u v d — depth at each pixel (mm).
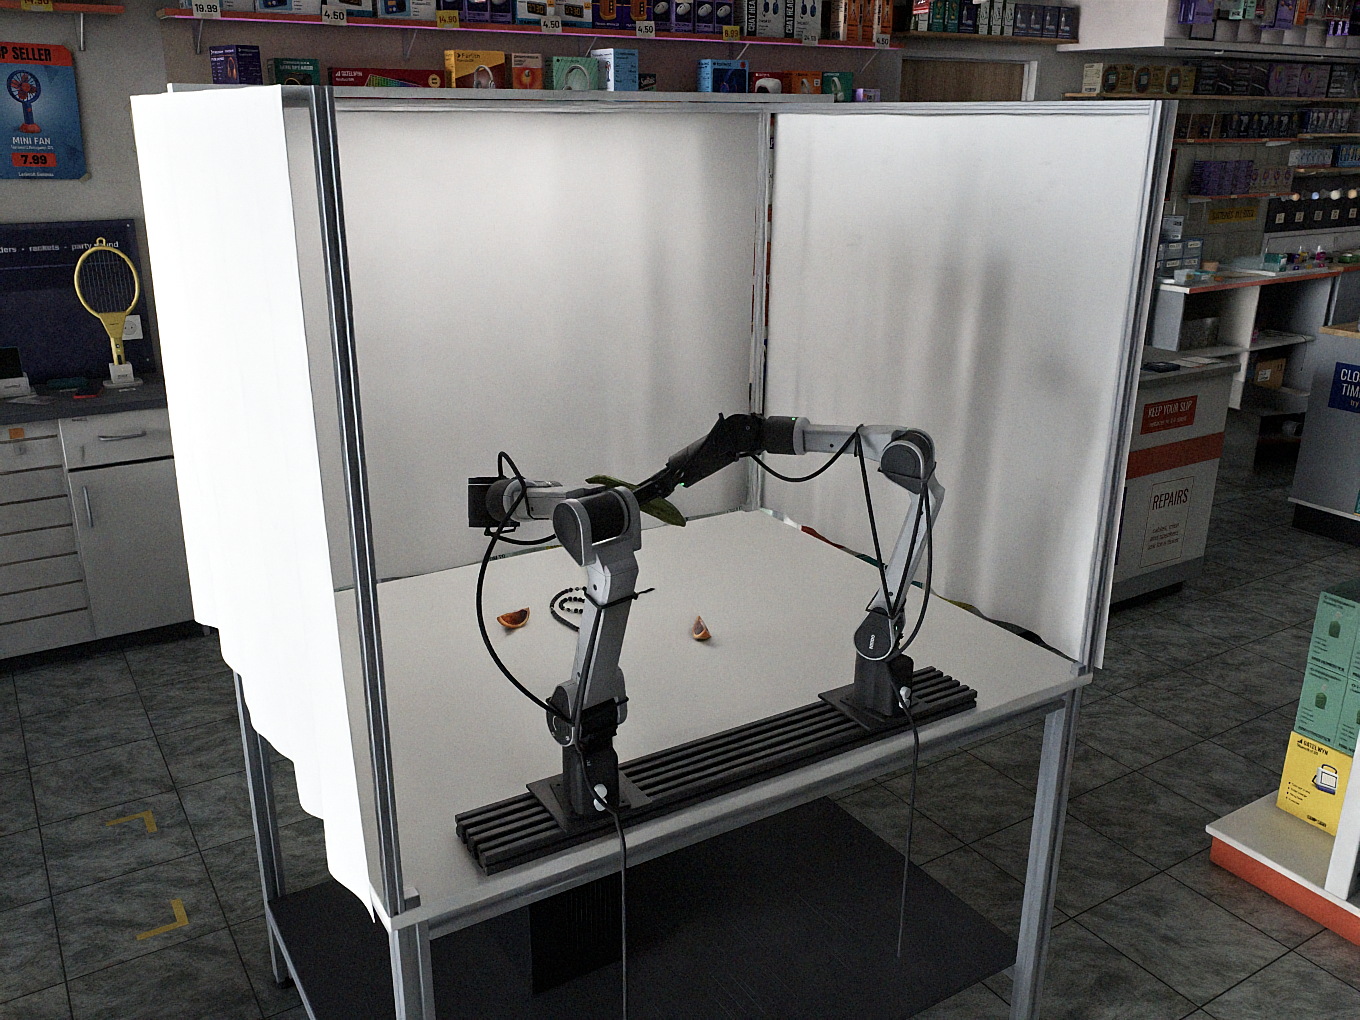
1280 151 7374
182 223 1626
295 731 1556
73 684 3758
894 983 2157
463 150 2227
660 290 2544
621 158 2404
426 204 2218
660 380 2604
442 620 2191
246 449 1573
